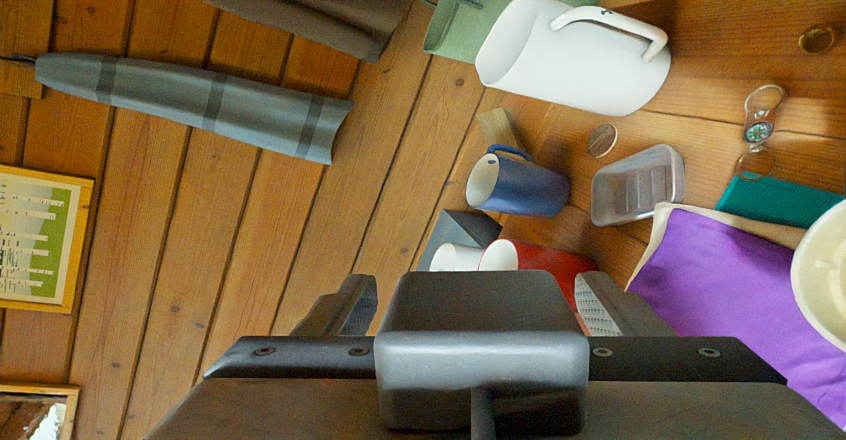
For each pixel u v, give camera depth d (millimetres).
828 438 76
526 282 98
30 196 1191
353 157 1337
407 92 1298
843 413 271
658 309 394
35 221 1216
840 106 323
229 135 1175
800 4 369
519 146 1133
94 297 1336
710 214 371
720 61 423
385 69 1262
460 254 584
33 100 1118
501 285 97
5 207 1188
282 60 1200
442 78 1303
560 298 89
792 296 304
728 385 91
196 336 1452
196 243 1338
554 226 581
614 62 454
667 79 475
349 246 1442
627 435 78
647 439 77
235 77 1134
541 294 91
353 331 162
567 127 612
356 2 1085
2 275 1251
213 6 1122
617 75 461
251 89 1123
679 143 440
